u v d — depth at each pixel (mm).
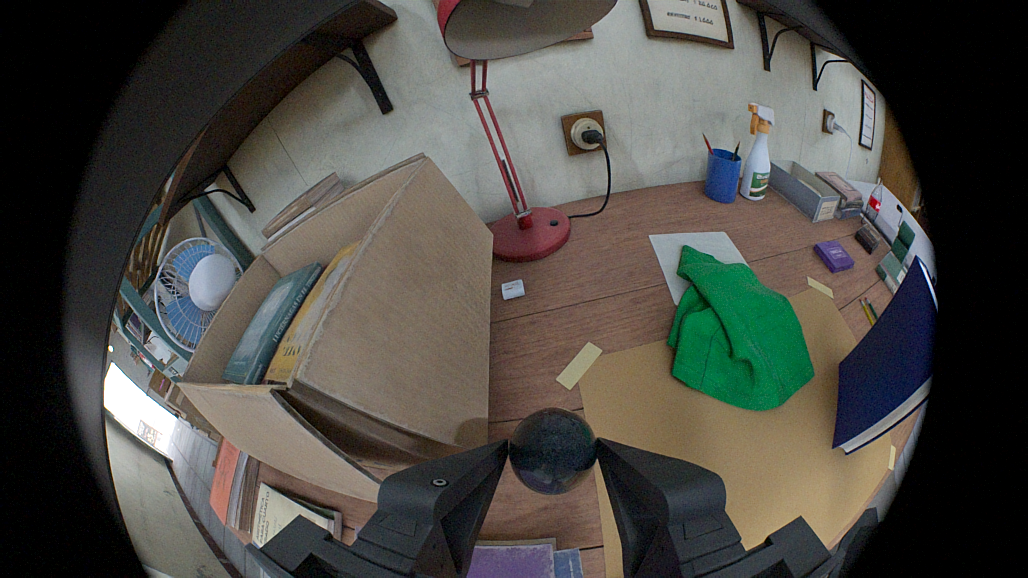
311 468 129
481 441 165
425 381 144
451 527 78
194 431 1811
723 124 366
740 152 406
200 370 202
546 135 450
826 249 218
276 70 185
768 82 230
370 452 166
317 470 128
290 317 267
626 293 351
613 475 93
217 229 464
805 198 280
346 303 116
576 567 141
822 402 132
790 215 319
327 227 323
